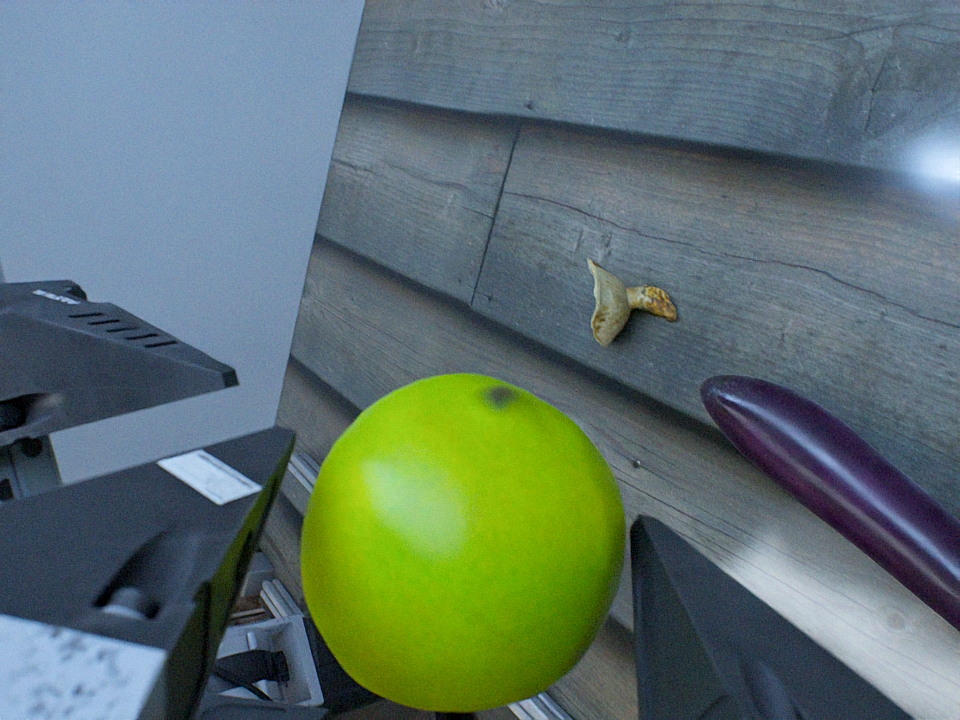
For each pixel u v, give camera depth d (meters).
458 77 0.645
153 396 0.167
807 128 0.401
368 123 0.757
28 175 0.636
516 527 0.120
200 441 0.834
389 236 0.716
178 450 0.821
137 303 0.735
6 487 0.189
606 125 0.512
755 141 0.425
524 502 0.122
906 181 0.361
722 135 0.442
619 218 0.499
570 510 0.126
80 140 0.652
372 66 0.757
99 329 0.171
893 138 0.367
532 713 0.510
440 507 0.120
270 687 0.544
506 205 0.588
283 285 0.832
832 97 0.391
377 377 0.719
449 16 0.659
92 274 0.698
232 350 0.820
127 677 0.071
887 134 0.369
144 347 0.168
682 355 0.456
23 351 0.168
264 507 0.126
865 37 0.379
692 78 0.460
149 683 0.071
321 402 0.803
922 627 0.346
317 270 0.825
